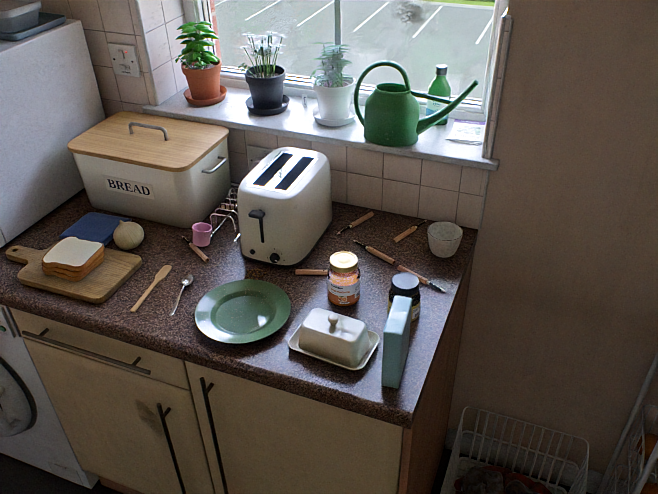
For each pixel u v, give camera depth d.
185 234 1.567
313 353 1.213
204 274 1.432
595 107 1.291
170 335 1.270
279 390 1.247
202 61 1.629
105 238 1.538
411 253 1.485
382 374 1.131
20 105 1.476
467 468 2.021
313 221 1.452
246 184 1.389
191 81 1.688
